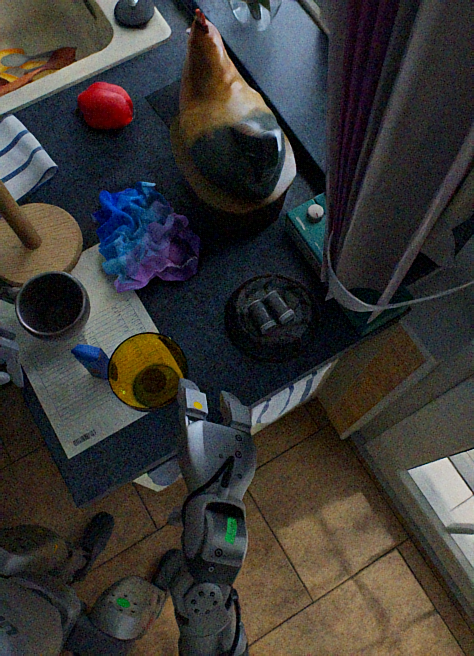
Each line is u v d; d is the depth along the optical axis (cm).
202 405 64.3
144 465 84.1
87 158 100.8
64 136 102.3
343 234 68.6
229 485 57.7
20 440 175.8
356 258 74.6
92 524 165.6
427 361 94.2
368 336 91.7
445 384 107.4
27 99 103.7
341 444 175.3
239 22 105.3
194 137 82.0
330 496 170.5
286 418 177.9
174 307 92.0
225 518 54.8
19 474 172.6
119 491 171.0
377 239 71.0
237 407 67.3
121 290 91.7
